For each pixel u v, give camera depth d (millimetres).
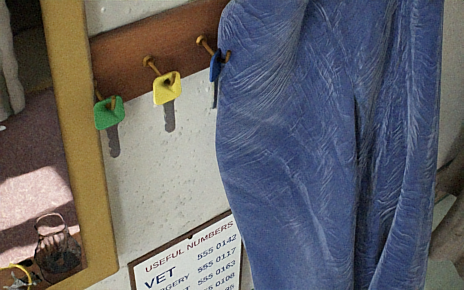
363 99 519
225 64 490
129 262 610
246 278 774
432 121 509
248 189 624
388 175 571
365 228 613
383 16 474
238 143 570
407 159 533
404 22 487
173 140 557
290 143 585
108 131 449
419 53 488
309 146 575
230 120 538
